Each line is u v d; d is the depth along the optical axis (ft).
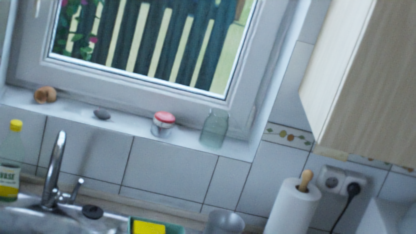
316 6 5.953
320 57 5.851
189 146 6.623
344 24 5.419
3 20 5.977
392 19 4.923
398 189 6.821
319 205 6.895
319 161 6.662
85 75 6.645
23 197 6.432
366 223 6.437
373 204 6.386
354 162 6.678
